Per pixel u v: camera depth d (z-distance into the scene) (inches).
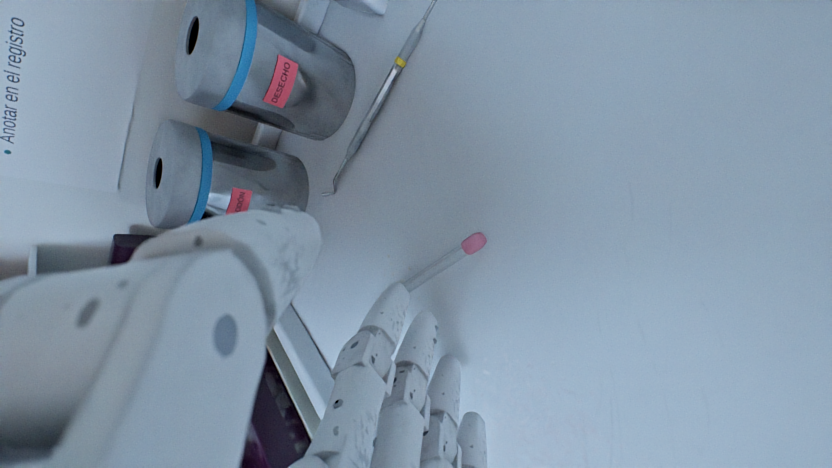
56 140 9.46
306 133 9.86
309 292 10.44
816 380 3.83
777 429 4.00
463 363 6.78
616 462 5.01
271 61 7.78
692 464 4.46
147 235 11.85
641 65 5.13
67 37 8.50
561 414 5.54
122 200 11.34
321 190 10.38
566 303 5.60
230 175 8.97
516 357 6.09
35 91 8.71
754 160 4.27
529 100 6.24
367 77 9.30
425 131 7.82
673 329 4.68
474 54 7.09
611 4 5.45
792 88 4.10
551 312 5.75
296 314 10.72
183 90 7.94
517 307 6.14
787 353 3.98
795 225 4.01
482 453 4.90
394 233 8.26
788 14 4.16
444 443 4.34
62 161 9.77
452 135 7.32
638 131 5.10
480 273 6.67
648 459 4.77
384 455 3.45
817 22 4.00
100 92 9.45
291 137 11.76
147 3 9.00
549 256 5.83
